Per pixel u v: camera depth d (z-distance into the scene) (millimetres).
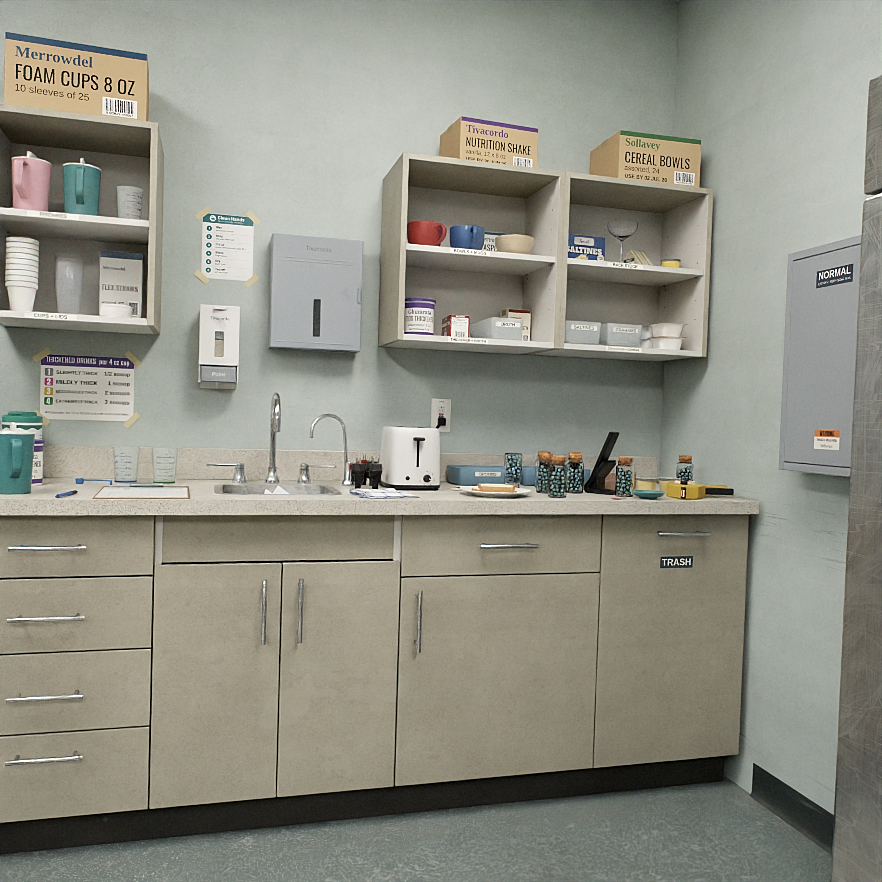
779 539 2452
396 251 2547
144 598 2080
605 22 2984
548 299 2692
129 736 2083
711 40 2850
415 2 2795
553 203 2670
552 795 2482
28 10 2480
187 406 2647
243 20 2647
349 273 2670
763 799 2490
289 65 2691
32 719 2021
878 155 1203
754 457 2574
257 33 2661
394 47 2781
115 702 2071
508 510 2291
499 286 2892
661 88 3054
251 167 2672
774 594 2468
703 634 2520
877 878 1169
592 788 2517
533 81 2919
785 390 2292
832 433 2114
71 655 2039
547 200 2719
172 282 2620
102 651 2059
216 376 2567
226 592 2134
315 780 2216
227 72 2640
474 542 2311
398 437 2493
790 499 2410
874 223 1202
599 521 2412
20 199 2275
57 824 2111
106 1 2537
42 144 2469
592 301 2989
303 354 2740
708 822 2364
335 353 2768
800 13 2415
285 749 2191
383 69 2774
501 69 2885
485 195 2865
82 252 2527
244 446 2700
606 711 2442
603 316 3003
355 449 2799
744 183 2654
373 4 2757
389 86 2782
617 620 2440
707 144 2859
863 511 1210
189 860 2080
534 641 2371
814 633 2302
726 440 2715
